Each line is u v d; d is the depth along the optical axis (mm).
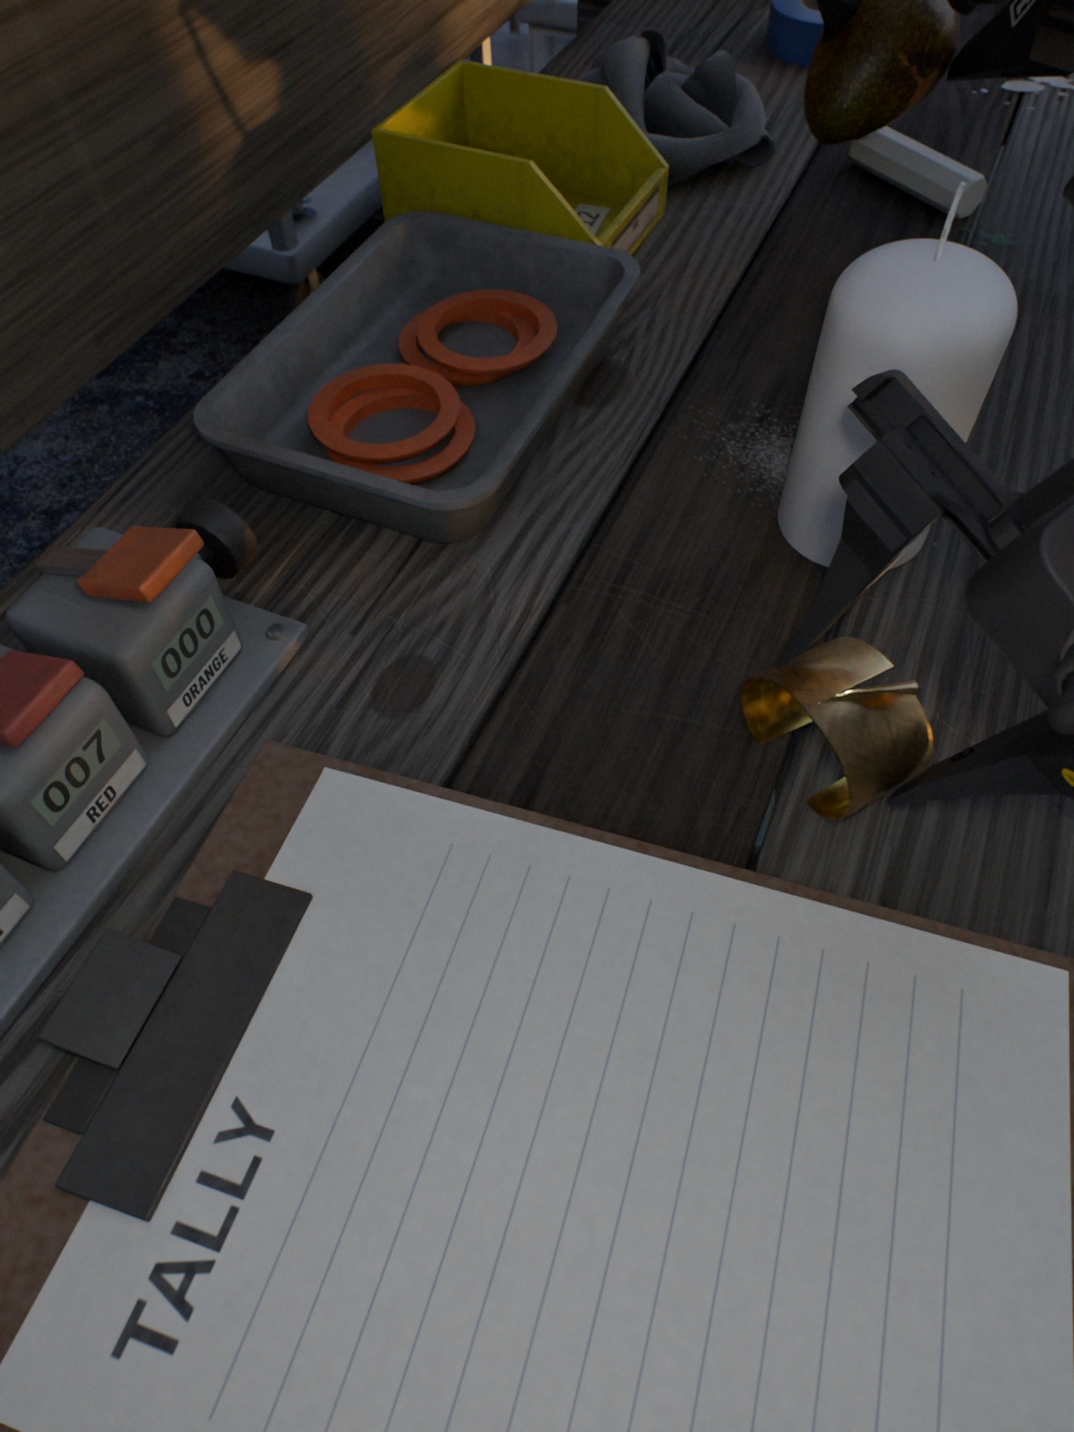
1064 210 632
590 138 623
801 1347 265
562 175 650
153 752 384
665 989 324
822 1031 315
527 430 449
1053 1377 260
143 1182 289
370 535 467
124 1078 307
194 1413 259
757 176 671
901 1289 272
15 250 475
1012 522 269
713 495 478
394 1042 316
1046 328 555
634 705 402
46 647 361
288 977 330
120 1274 279
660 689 407
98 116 494
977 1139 295
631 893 345
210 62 550
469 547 460
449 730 396
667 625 428
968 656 413
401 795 372
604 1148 295
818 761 383
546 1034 316
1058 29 502
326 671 417
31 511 1705
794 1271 275
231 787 382
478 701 405
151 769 379
